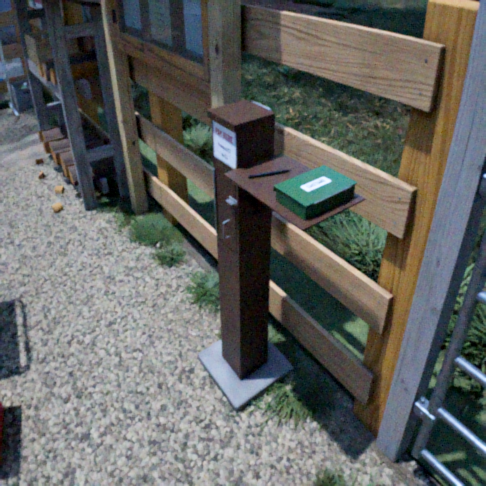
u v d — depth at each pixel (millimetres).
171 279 2336
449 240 1058
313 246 1522
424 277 1156
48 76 2679
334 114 4317
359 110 4355
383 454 1534
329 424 1636
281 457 1532
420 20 9461
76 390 1767
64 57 2440
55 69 2460
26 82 4846
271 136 1309
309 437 1597
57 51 2403
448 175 1008
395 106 4484
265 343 1757
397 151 3561
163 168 2573
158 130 2417
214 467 1504
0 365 1861
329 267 1482
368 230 2507
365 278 1366
